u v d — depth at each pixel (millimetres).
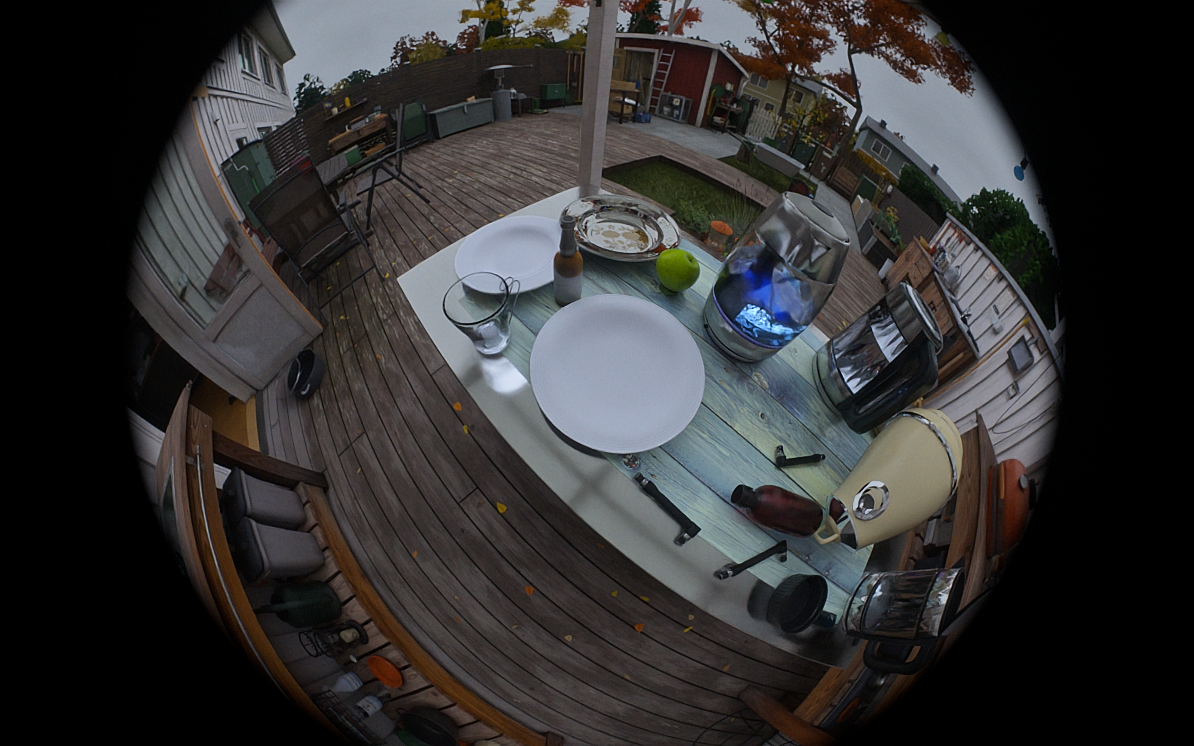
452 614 597
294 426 879
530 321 395
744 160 3766
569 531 880
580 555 826
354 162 2732
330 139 2198
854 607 122
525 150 2979
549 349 338
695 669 481
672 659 532
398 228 1895
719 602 193
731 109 4754
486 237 468
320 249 1093
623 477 285
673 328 370
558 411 294
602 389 336
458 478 948
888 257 2257
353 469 863
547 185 2318
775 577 202
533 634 602
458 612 612
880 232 2694
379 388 1115
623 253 455
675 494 274
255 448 691
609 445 277
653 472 289
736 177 3101
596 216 553
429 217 1978
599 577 776
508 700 349
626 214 565
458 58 2805
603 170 2702
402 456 955
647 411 316
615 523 255
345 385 1088
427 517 829
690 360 343
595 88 885
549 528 880
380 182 1651
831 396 330
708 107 4664
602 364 356
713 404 341
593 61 772
